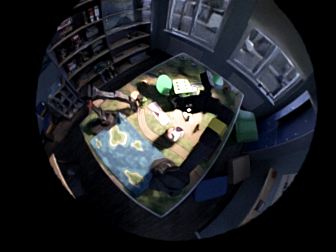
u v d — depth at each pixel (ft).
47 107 1.979
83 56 3.327
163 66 3.921
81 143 3.647
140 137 2.331
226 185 3.160
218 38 4.589
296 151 1.366
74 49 2.629
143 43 7.344
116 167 1.743
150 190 1.610
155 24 6.709
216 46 5.453
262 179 2.469
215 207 2.919
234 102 3.560
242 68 5.300
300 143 1.171
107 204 2.005
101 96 1.504
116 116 2.451
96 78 5.778
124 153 2.011
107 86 6.266
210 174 4.287
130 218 1.840
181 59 4.417
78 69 3.321
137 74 7.336
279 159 2.335
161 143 2.366
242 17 2.845
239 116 3.642
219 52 5.623
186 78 3.745
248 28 3.190
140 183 1.666
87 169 2.917
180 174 0.805
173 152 2.288
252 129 3.291
